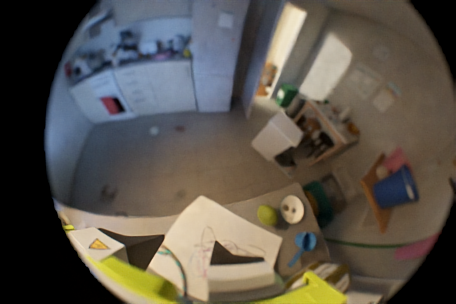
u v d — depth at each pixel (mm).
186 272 153
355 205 992
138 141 1110
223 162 1324
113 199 613
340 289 97
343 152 1535
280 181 1367
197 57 1004
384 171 582
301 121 2124
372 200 438
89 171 565
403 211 306
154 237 59
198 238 224
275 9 756
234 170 1300
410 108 560
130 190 766
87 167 565
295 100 2072
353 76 1181
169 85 1161
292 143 1057
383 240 264
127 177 821
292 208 337
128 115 1149
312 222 325
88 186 473
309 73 1952
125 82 822
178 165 1132
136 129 1192
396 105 726
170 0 491
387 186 394
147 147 1116
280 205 323
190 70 1123
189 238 216
